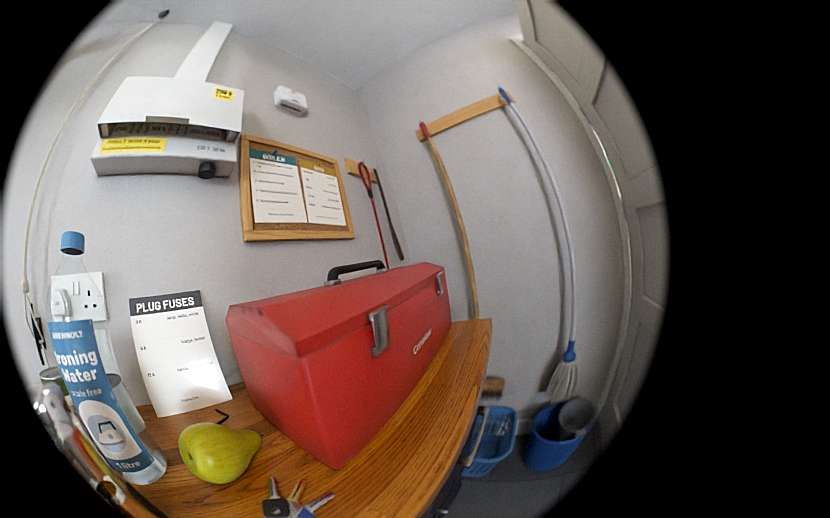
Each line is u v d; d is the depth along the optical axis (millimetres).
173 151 251
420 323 259
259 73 505
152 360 193
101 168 158
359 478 90
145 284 237
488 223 641
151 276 248
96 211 169
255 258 407
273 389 154
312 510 55
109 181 189
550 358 390
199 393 217
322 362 127
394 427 153
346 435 122
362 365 155
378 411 157
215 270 341
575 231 341
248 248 400
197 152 287
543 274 466
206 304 314
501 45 310
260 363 166
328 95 788
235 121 309
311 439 120
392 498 60
